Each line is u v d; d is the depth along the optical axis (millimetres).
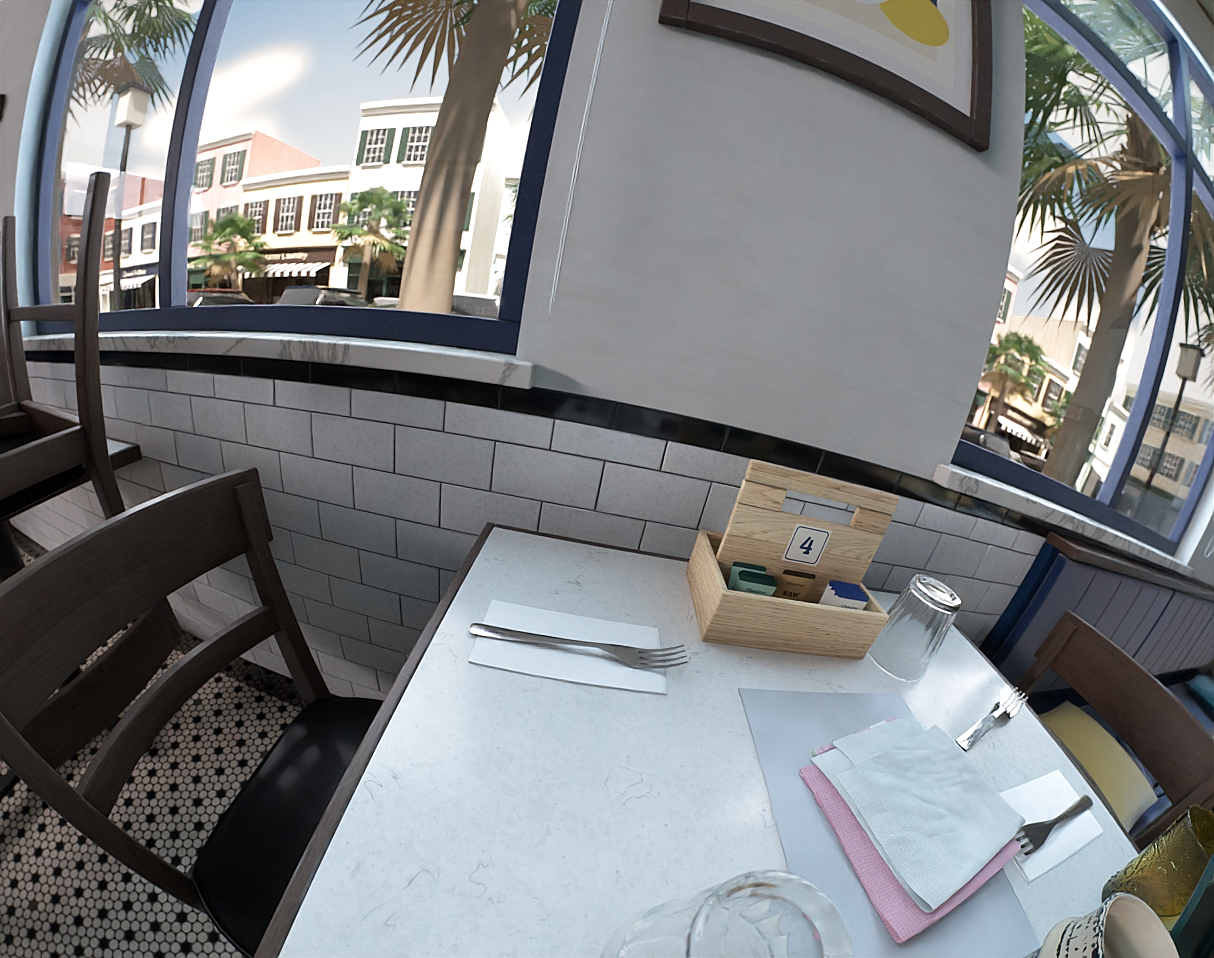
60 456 322
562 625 362
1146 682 242
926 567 578
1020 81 231
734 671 339
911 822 177
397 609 689
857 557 386
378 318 547
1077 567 490
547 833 190
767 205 398
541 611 376
